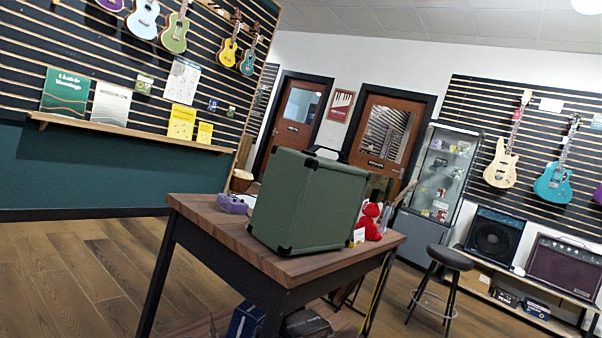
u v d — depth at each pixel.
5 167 1.806
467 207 3.677
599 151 3.088
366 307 2.268
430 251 2.196
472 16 3.237
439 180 3.846
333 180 0.877
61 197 2.081
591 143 3.119
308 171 0.784
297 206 0.788
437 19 3.541
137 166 2.446
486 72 3.754
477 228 3.238
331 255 0.964
